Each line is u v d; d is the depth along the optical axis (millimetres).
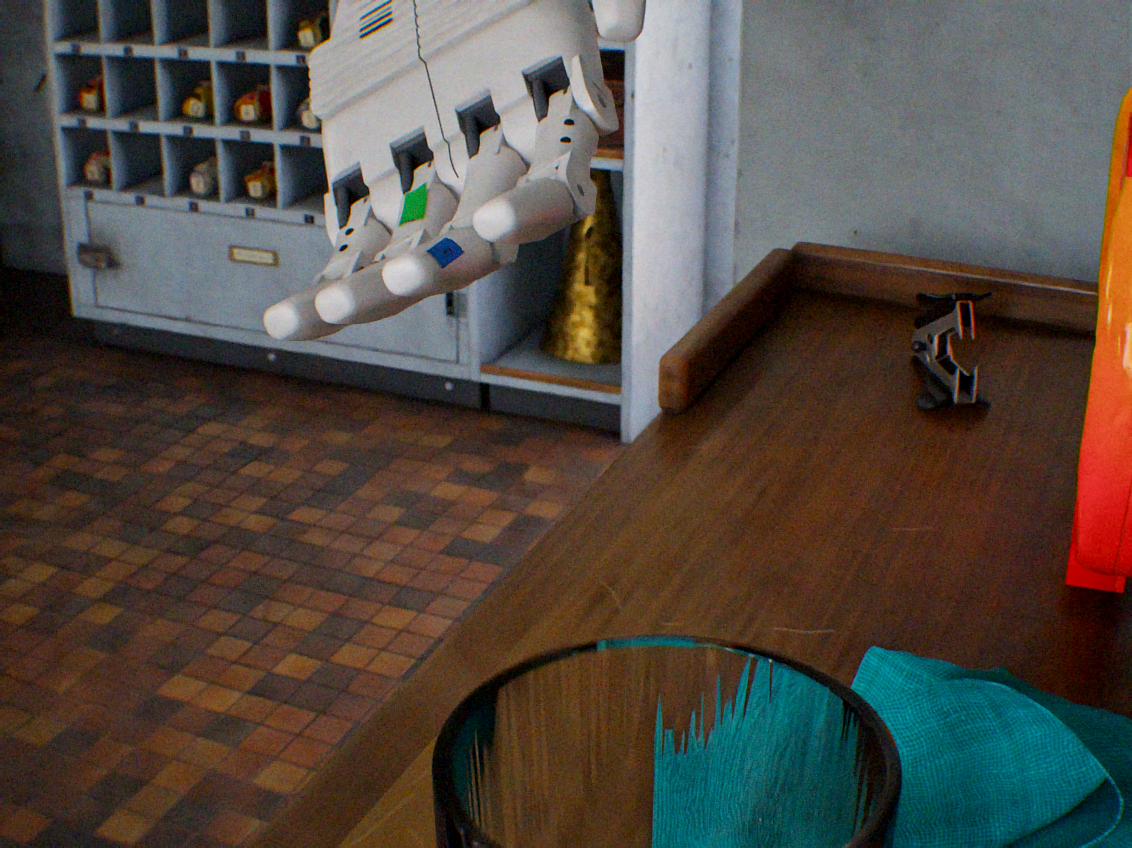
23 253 3654
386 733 431
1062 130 806
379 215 401
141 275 3048
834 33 835
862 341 705
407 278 319
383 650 2151
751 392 651
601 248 2827
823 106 853
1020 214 833
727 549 528
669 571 515
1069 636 475
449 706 444
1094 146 802
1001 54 803
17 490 2588
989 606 493
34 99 3467
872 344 701
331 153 413
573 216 348
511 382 2810
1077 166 810
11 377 3045
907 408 636
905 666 393
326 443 2764
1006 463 589
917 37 818
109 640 2161
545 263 3023
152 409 2899
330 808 400
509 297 2896
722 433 614
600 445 2759
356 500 2564
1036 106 807
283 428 2822
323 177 2975
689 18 2692
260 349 3051
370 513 2522
